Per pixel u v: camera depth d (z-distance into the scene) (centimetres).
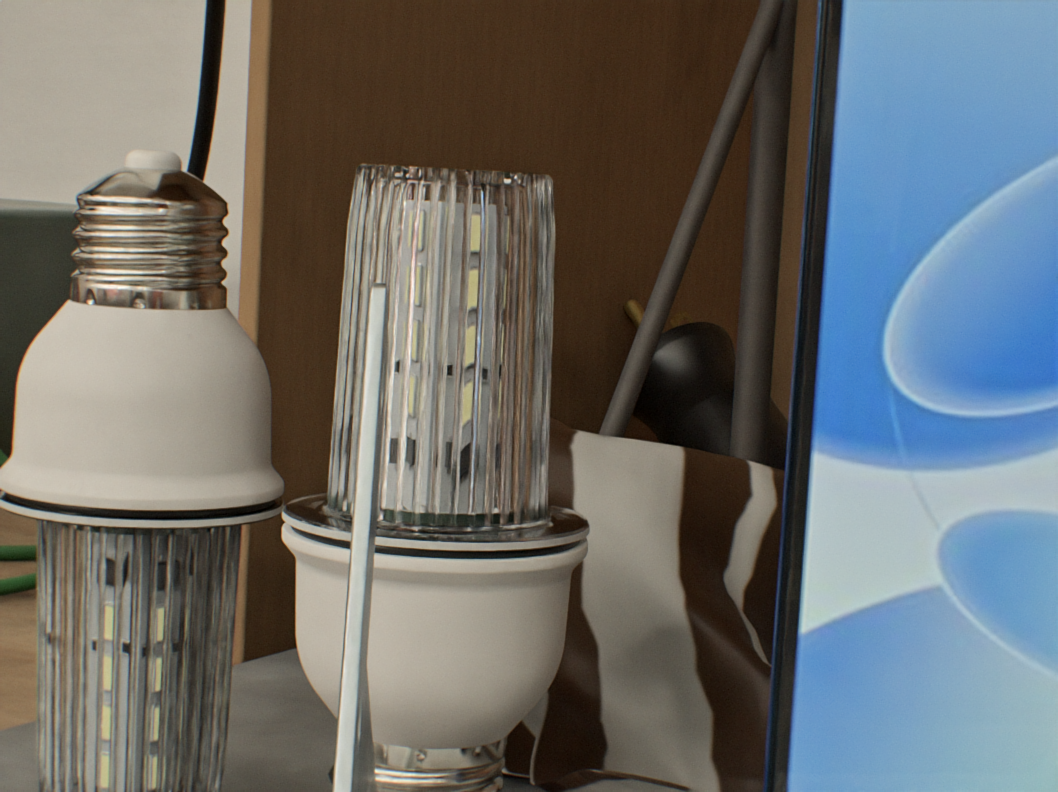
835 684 30.2
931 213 29.3
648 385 63.7
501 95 58.4
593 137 63.1
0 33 93.4
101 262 36.3
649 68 65.6
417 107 54.9
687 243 49.4
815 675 30.2
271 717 45.6
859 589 30.0
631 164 65.3
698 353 63.5
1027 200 29.1
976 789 30.0
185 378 35.8
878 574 29.9
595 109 63.0
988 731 29.9
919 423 29.6
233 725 44.8
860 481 29.8
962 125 29.2
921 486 29.7
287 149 50.4
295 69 50.3
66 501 35.6
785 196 74.4
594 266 63.9
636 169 65.6
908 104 29.2
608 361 65.3
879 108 29.3
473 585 32.9
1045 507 29.5
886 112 29.3
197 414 35.9
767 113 52.7
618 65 63.9
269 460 37.8
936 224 29.3
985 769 30.0
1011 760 29.9
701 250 70.1
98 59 90.9
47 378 36.0
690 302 69.8
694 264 69.8
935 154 29.2
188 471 35.9
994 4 28.9
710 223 70.5
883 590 29.9
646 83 65.6
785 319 74.7
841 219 29.5
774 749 30.5
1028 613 29.7
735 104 50.9
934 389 29.6
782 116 52.8
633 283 66.2
